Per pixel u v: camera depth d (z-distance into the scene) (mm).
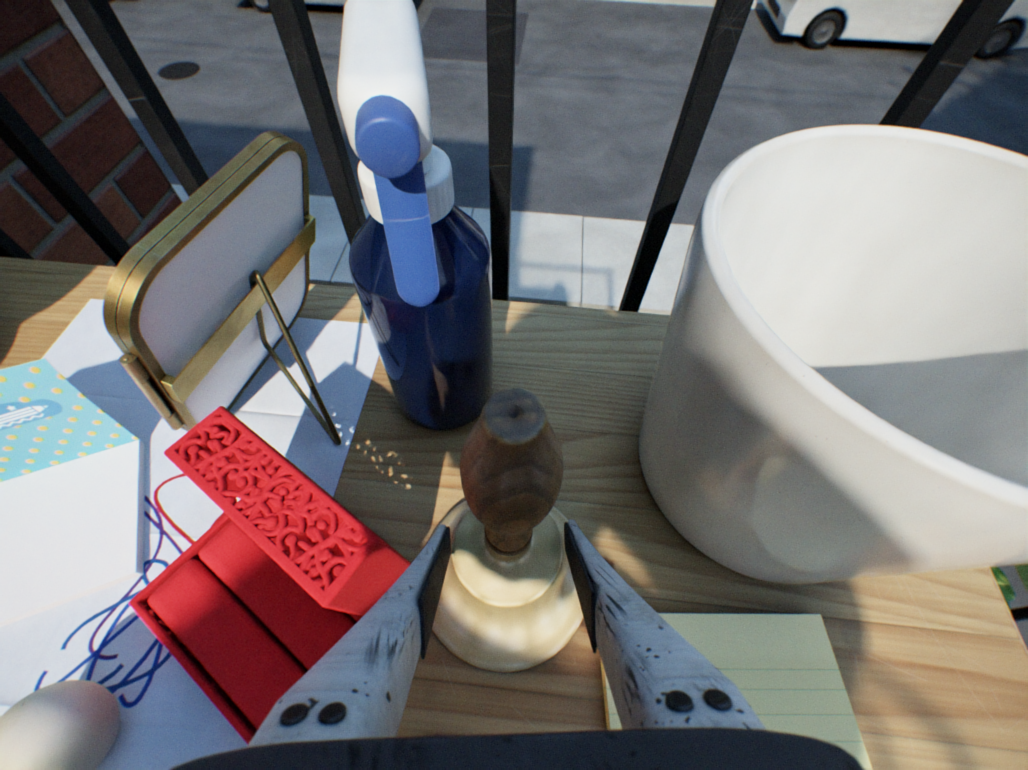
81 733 163
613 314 318
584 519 239
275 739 74
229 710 175
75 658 201
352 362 291
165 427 264
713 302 135
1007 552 114
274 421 267
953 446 206
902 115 241
